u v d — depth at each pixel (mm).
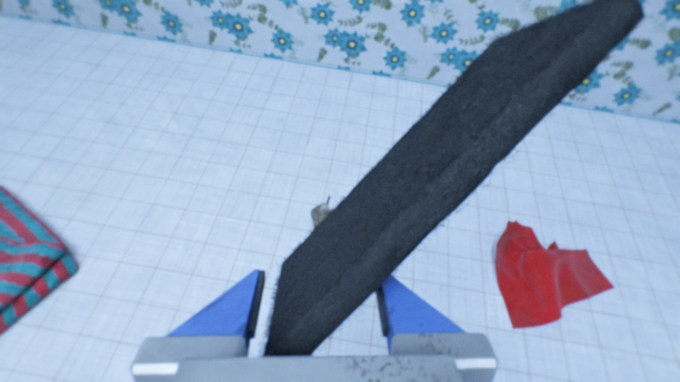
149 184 577
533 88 119
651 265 560
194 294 482
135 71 731
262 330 462
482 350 114
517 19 662
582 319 502
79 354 431
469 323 487
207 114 677
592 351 478
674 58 673
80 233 520
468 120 142
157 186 576
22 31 779
